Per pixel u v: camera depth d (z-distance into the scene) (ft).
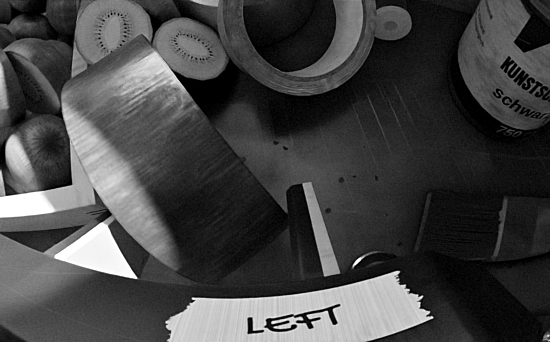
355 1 0.591
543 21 0.290
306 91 0.512
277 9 0.667
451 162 0.438
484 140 0.450
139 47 0.313
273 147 0.534
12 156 0.355
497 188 0.363
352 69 0.540
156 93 0.255
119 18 0.599
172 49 0.586
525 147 0.400
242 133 0.565
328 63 0.587
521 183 0.346
